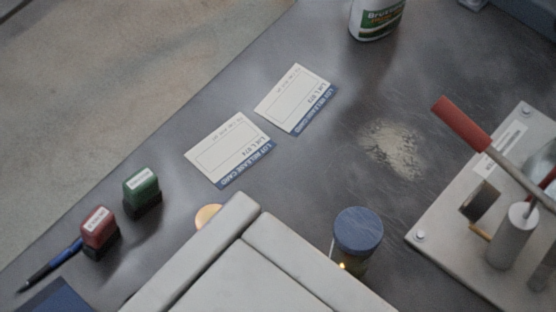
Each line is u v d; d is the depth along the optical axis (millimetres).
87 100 2420
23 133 2360
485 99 1391
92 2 2578
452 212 1282
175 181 1291
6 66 2457
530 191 1104
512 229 1157
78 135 2367
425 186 1312
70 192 2286
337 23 1446
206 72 2486
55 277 1212
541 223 1282
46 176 2304
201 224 1246
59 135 2363
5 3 2558
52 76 2450
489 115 1377
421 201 1299
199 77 2477
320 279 797
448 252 1252
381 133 1351
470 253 1253
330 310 784
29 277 1210
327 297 789
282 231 817
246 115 1352
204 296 783
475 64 1422
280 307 782
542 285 1211
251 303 782
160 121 2402
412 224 1281
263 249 808
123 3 2583
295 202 1287
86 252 1216
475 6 1468
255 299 784
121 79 2459
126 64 2483
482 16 1469
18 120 2378
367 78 1397
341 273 801
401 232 1274
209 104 1358
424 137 1352
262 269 798
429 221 1273
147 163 1303
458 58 1426
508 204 1294
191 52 2516
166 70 2482
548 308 1221
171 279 789
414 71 1409
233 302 782
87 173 2315
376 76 1400
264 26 2574
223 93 1369
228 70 1389
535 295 1229
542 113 1385
